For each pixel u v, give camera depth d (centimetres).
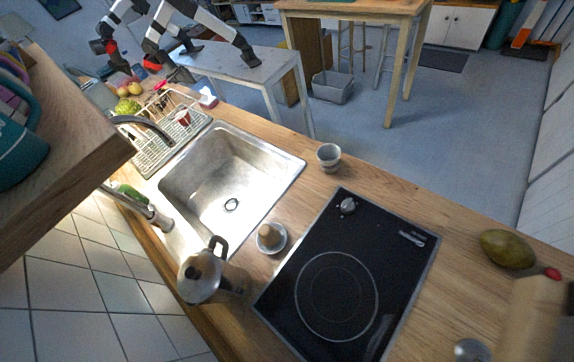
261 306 47.5
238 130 84.9
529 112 162.9
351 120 200.7
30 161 20.9
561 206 91.1
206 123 92.7
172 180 84.2
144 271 47.6
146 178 80.7
